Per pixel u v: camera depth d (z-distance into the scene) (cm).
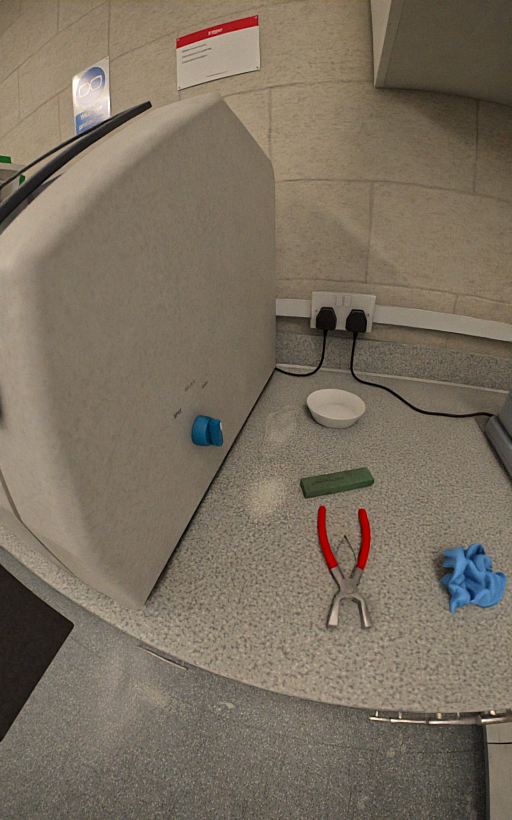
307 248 54.1
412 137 35.6
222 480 34.6
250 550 25.7
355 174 43.0
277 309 61.1
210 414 29.2
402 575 21.9
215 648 17.3
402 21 15.1
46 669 58.6
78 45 32.4
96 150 14.3
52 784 27.0
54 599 83.2
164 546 21.7
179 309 20.4
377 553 24.4
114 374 14.5
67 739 40.7
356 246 50.9
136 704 55.7
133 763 39.3
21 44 30.0
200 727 51.8
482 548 21.0
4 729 35.7
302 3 23.7
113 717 50.6
